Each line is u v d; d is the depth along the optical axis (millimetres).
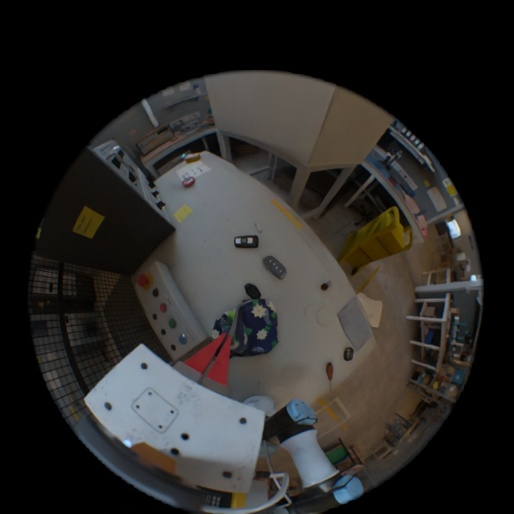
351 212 1213
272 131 244
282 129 210
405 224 812
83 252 117
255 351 351
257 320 358
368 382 1126
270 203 390
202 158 408
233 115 198
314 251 383
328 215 1209
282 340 374
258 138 325
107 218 135
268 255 383
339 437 1064
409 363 1112
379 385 1116
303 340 373
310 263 382
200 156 397
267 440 176
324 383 366
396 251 561
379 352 1143
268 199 391
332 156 276
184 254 385
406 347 1132
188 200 394
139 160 545
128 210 177
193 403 66
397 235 496
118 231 196
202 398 73
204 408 66
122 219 181
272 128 226
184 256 385
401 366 1118
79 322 631
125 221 194
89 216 79
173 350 309
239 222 388
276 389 367
